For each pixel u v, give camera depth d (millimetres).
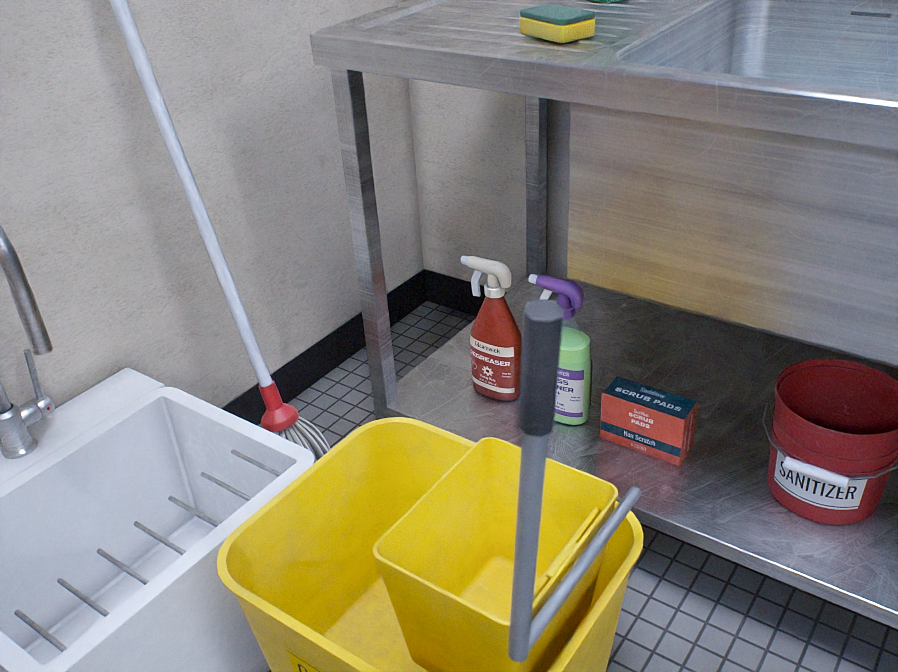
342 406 1978
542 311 619
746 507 1357
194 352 1725
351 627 1346
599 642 1092
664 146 1032
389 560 1001
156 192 1546
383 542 984
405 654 1298
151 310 1608
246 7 1599
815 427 1227
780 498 1352
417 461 1349
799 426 1254
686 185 1039
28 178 1342
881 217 923
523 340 632
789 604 1435
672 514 1353
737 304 1074
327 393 2026
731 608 1435
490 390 1630
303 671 1089
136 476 1503
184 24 1499
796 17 1391
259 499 1261
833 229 959
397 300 2256
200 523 1635
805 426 1239
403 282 2263
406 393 1669
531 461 692
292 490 1209
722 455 1465
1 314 1366
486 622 890
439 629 967
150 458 1519
